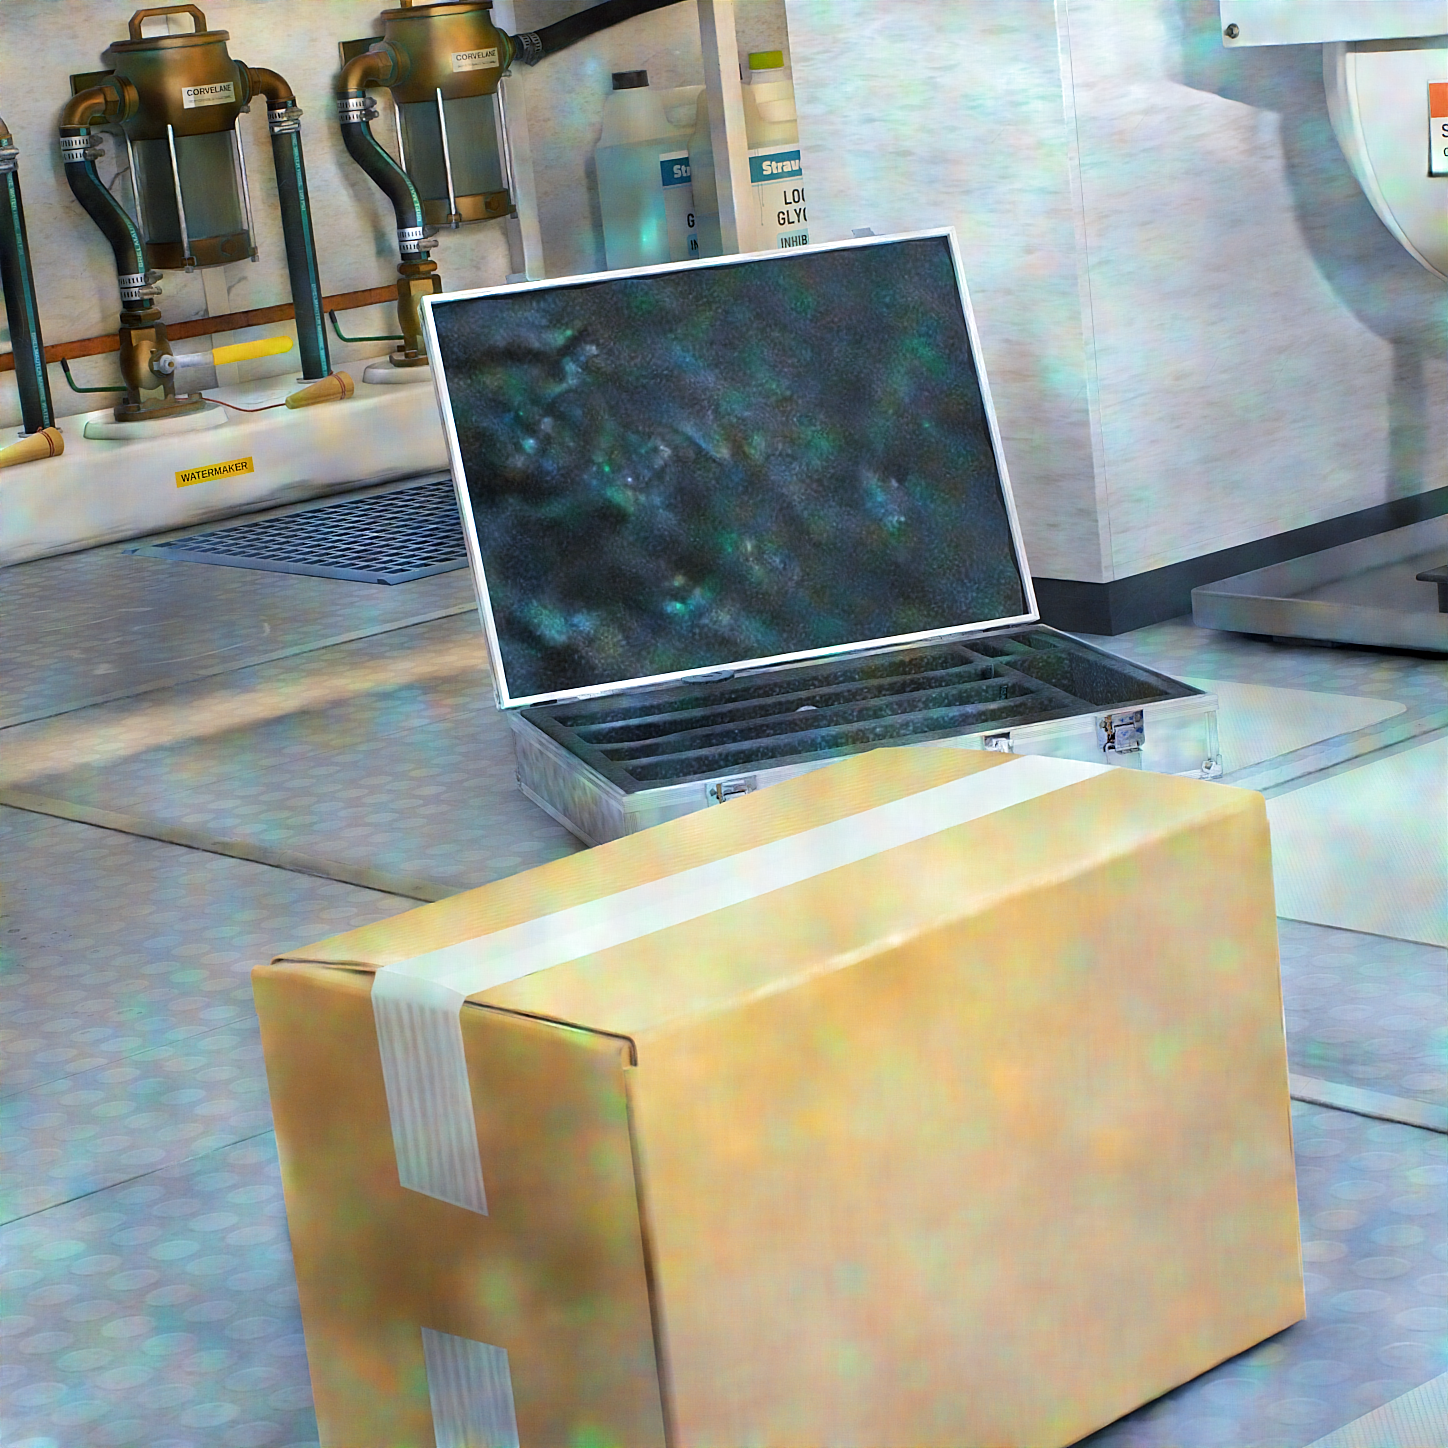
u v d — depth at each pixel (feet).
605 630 8.286
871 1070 4.088
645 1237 3.877
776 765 7.364
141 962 7.077
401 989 4.103
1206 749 7.589
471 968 4.106
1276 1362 4.614
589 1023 3.891
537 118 14.849
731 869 4.423
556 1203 3.976
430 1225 4.163
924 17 9.106
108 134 13.539
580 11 14.937
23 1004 6.871
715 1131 3.925
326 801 8.272
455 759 8.561
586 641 8.267
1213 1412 4.485
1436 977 6.115
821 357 8.508
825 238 9.573
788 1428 4.048
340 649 10.088
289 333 14.162
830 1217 4.063
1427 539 9.532
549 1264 4.013
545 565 8.281
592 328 8.389
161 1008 6.745
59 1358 5.069
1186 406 9.218
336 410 12.969
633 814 7.243
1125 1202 4.426
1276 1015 4.601
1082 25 8.826
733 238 13.726
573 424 8.335
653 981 4.016
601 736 7.884
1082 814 4.509
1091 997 4.344
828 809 4.668
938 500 8.539
